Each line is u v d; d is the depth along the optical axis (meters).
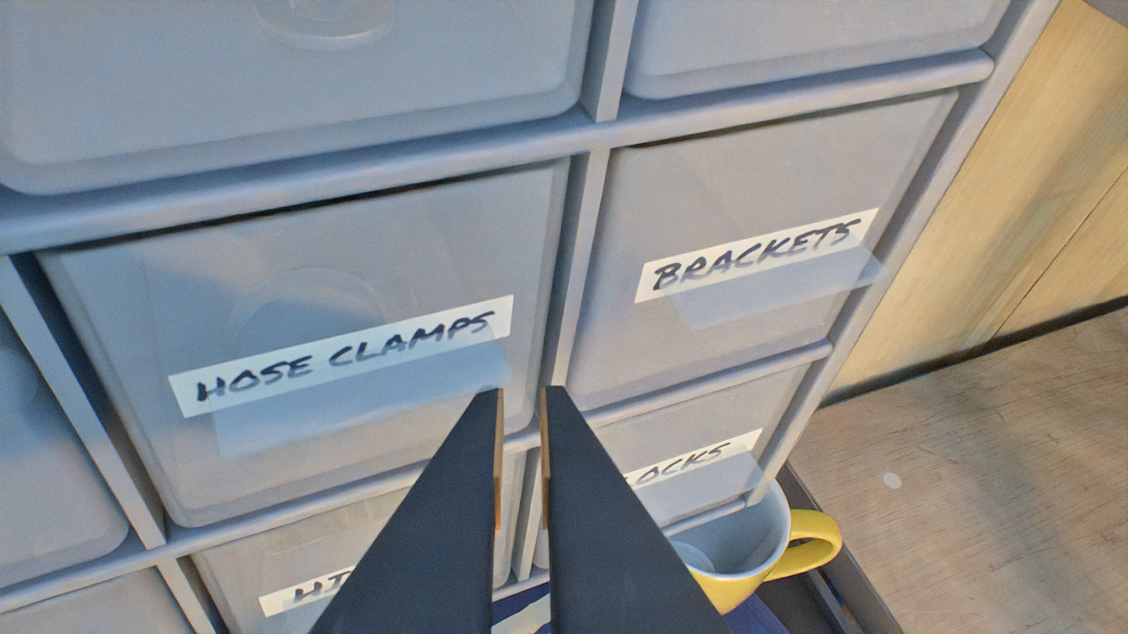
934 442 0.665
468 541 0.135
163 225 0.122
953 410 0.690
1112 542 0.621
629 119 0.147
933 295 0.642
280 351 0.152
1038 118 0.513
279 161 0.128
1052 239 0.656
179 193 0.121
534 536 0.266
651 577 0.129
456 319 0.166
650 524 0.140
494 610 0.519
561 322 0.185
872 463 0.644
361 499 0.201
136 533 0.186
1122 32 0.481
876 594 0.573
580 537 0.137
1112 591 0.594
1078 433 0.689
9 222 0.113
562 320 0.184
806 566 0.502
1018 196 0.578
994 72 0.179
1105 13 0.339
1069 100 0.512
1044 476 0.655
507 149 0.138
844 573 0.599
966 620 0.566
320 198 0.130
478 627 0.120
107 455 0.156
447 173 0.136
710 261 0.188
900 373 0.735
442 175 0.136
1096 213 0.654
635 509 0.144
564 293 0.179
